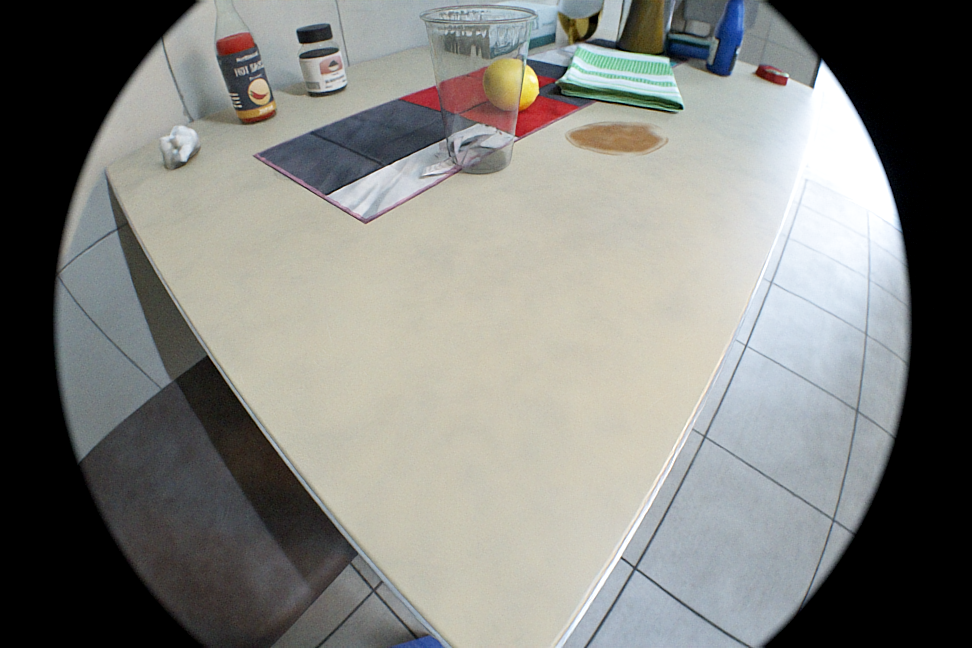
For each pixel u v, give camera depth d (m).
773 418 0.975
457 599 0.138
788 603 0.668
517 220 0.302
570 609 0.135
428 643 0.558
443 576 0.143
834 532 0.756
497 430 0.185
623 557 0.771
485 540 0.152
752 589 0.704
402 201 0.321
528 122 0.435
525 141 0.401
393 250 0.278
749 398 1.020
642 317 0.233
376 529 0.155
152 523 0.392
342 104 0.494
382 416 0.190
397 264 0.268
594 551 0.149
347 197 0.327
